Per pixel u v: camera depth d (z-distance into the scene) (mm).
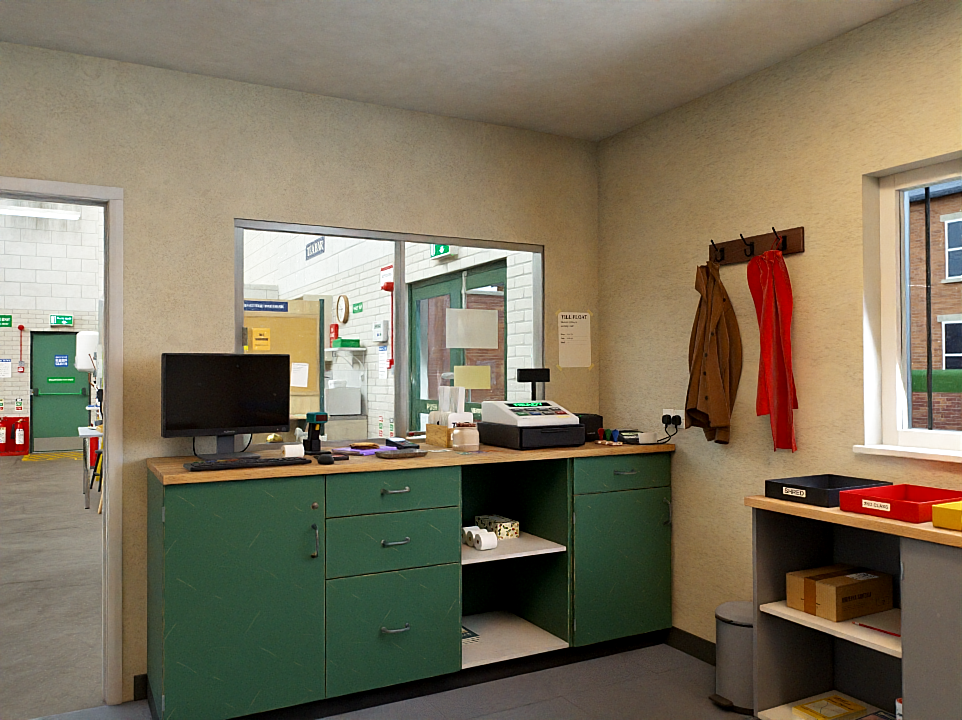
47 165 3014
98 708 3051
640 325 3938
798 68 3091
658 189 3822
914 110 2667
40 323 12939
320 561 2891
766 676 2753
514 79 3354
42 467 10926
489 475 3899
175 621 2650
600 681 3298
